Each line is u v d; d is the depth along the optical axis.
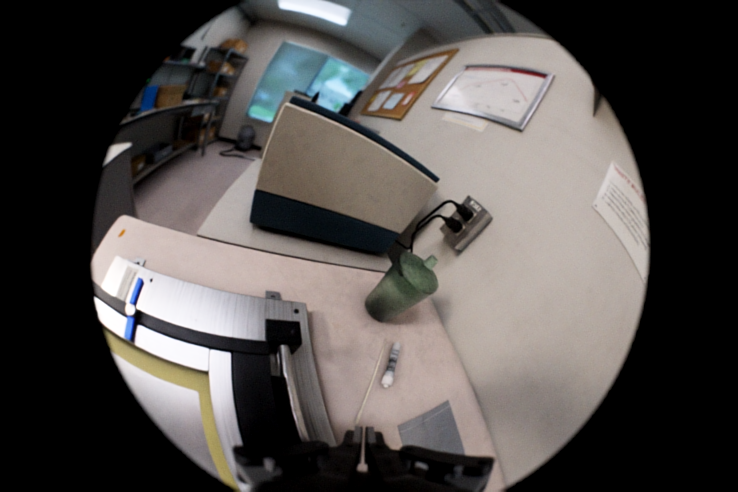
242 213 0.329
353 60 1.780
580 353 0.086
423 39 0.768
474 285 0.335
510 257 0.276
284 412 0.073
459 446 0.120
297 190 0.295
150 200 0.609
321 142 0.245
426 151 0.542
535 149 0.222
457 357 0.303
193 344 0.063
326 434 0.094
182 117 0.871
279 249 0.329
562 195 0.178
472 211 0.321
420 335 0.305
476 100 0.354
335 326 0.232
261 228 0.336
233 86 1.353
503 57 0.205
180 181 0.998
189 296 0.112
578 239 0.147
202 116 1.106
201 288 0.129
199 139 1.411
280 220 0.329
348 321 0.251
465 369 0.285
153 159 0.562
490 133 0.329
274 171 0.253
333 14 0.618
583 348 0.084
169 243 0.134
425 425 0.153
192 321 0.099
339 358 0.197
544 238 0.215
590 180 0.110
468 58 0.350
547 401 0.094
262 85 1.639
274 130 0.202
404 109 0.703
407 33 0.822
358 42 1.363
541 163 0.215
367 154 0.284
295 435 0.061
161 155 0.670
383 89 1.038
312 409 0.112
